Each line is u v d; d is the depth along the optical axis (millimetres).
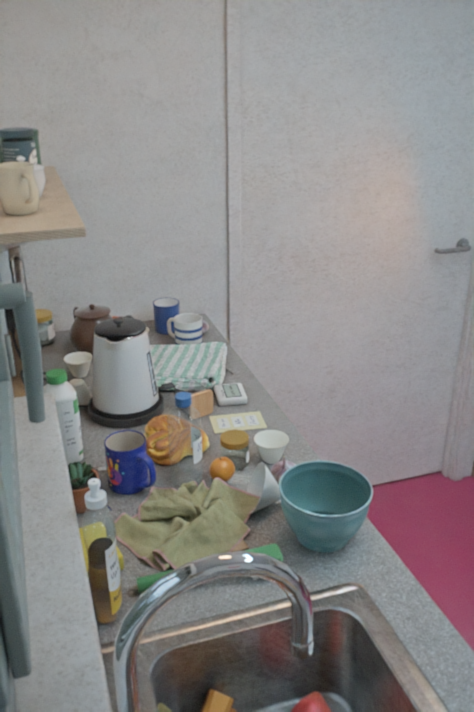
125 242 2073
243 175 2165
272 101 2101
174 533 1198
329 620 1083
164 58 1902
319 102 2149
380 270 2464
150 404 1601
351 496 1247
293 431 1561
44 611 832
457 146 2362
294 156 2193
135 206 2039
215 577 653
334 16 2058
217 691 1023
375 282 2477
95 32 1823
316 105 2149
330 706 1108
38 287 2045
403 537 2584
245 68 2037
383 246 2428
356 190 2309
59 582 877
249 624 1043
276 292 2367
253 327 2394
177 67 1922
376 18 2100
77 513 1294
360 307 2500
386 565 1162
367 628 1036
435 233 2475
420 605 1079
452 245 2518
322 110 2162
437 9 2149
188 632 1029
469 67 2260
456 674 962
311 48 2074
